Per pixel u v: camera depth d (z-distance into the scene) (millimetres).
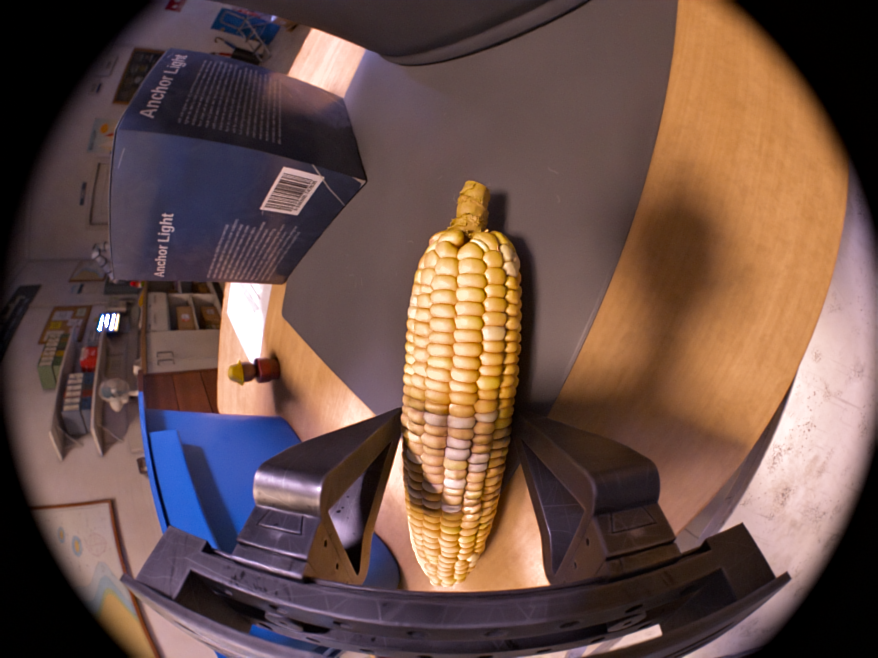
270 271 261
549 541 87
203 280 227
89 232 2495
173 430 182
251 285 361
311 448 86
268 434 263
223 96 130
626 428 113
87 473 953
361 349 212
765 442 175
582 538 66
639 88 94
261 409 355
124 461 1217
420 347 118
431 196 170
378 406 204
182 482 150
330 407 244
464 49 140
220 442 220
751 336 80
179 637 623
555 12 103
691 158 88
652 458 105
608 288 117
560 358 130
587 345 123
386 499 208
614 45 95
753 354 80
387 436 119
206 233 180
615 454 75
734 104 68
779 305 72
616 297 115
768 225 71
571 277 125
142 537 937
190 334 1978
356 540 90
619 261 113
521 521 143
